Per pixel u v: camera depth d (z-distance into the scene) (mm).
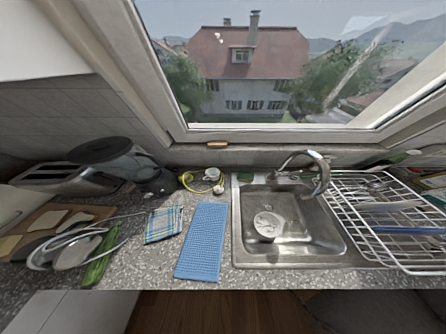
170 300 793
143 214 473
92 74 263
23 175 416
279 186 620
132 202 512
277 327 715
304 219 599
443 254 378
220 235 412
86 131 428
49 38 192
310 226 560
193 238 407
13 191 445
